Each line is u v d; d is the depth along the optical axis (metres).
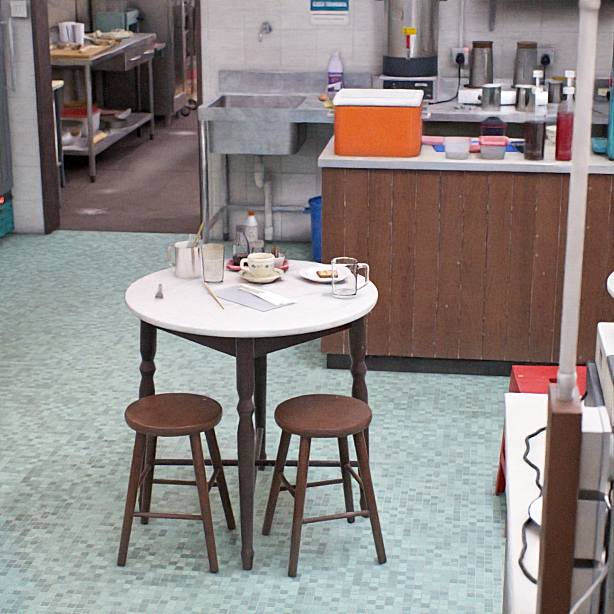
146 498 4.111
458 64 7.152
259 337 3.701
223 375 5.457
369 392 5.266
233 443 4.777
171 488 4.414
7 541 4.054
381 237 5.299
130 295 3.957
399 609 3.662
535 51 6.872
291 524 4.159
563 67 7.084
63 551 3.991
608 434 1.700
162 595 3.738
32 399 5.200
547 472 1.731
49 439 4.816
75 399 5.199
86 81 8.938
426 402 5.160
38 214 7.725
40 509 4.265
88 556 3.960
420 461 4.621
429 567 3.891
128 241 7.585
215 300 3.906
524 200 5.179
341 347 5.460
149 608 3.670
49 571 3.872
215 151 6.893
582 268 5.229
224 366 5.561
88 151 9.124
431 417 5.012
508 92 6.855
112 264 7.111
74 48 9.133
